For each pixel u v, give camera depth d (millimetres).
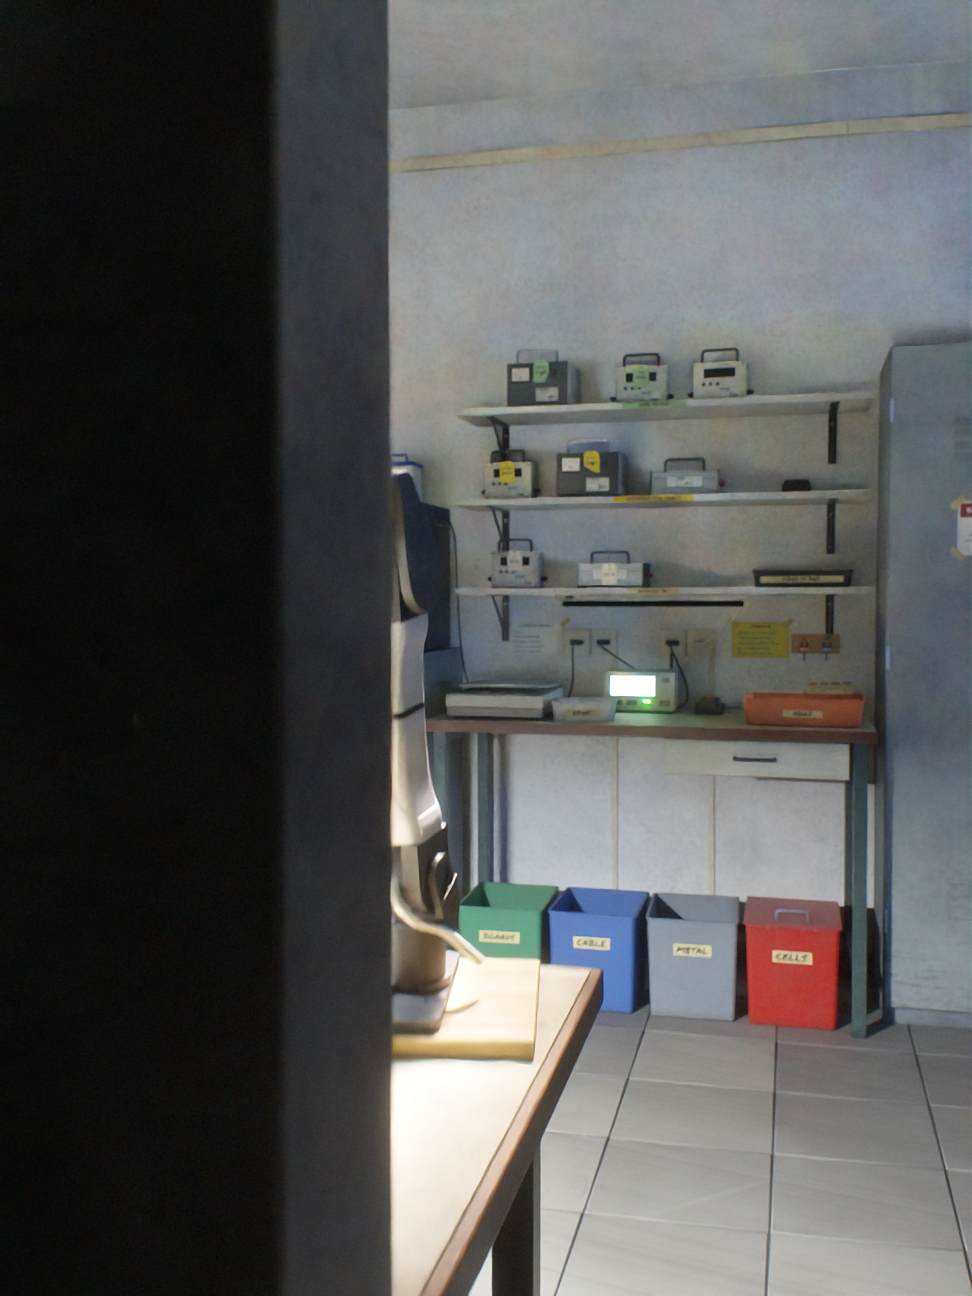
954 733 3355
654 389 3769
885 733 3415
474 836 4149
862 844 3304
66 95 417
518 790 4108
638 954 3579
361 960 486
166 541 415
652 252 3945
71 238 418
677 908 3746
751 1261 2212
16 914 432
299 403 420
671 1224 2345
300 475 421
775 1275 2163
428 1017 1052
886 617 3403
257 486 406
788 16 3447
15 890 432
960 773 3356
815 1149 2661
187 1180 421
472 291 4082
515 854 4118
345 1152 472
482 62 3755
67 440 421
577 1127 2769
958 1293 2089
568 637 4020
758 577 3677
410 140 4112
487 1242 784
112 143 414
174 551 414
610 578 3784
